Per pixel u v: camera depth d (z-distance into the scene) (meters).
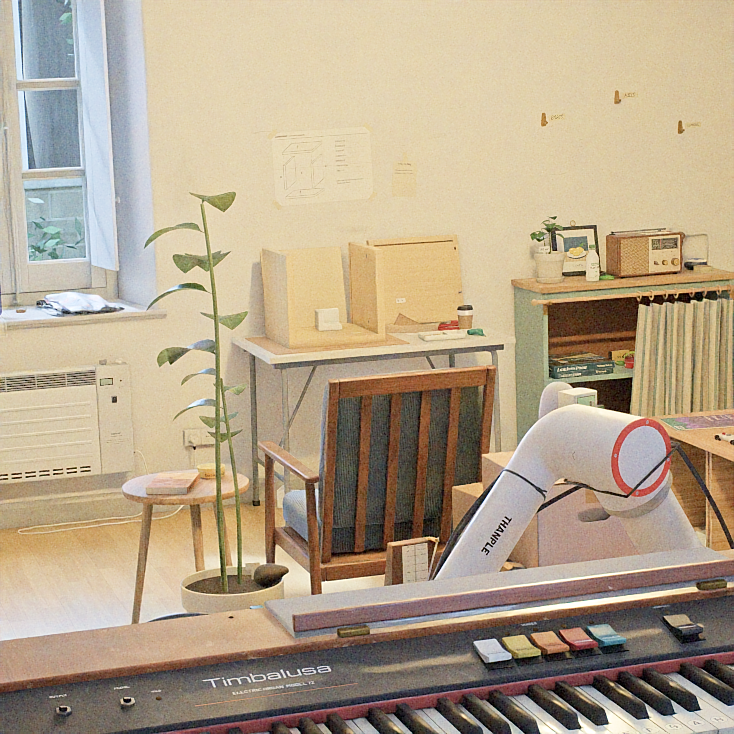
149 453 7.586
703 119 8.131
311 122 7.591
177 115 7.418
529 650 1.848
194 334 7.571
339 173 7.659
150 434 7.576
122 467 7.452
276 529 6.108
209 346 5.484
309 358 7.084
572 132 7.950
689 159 8.138
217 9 7.405
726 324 7.854
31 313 7.508
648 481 2.743
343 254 7.716
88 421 7.382
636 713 1.756
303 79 7.555
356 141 7.661
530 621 1.921
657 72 8.031
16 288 7.724
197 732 1.727
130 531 7.327
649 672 1.850
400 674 1.818
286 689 1.785
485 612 1.930
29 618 6.225
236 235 7.564
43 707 1.740
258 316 7.643
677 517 2.807
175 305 7.529
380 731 1.742
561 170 7.960
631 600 1.956
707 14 8.063
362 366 7.814
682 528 2.815
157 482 5.825
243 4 7.435
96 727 1.713
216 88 7.451
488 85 7.803
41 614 6.266
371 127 7.671
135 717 1.730
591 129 7.975
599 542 4.754
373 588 6.438
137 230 7.620
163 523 7.436
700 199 8.183
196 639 1.873
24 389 7.295
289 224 7.626
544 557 4.717
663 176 8.112
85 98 7.653
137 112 7.478
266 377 7.692
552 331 8.029
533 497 2.834
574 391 4.790
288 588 6.473
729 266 8.276
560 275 7.780
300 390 7.745
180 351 5.485
